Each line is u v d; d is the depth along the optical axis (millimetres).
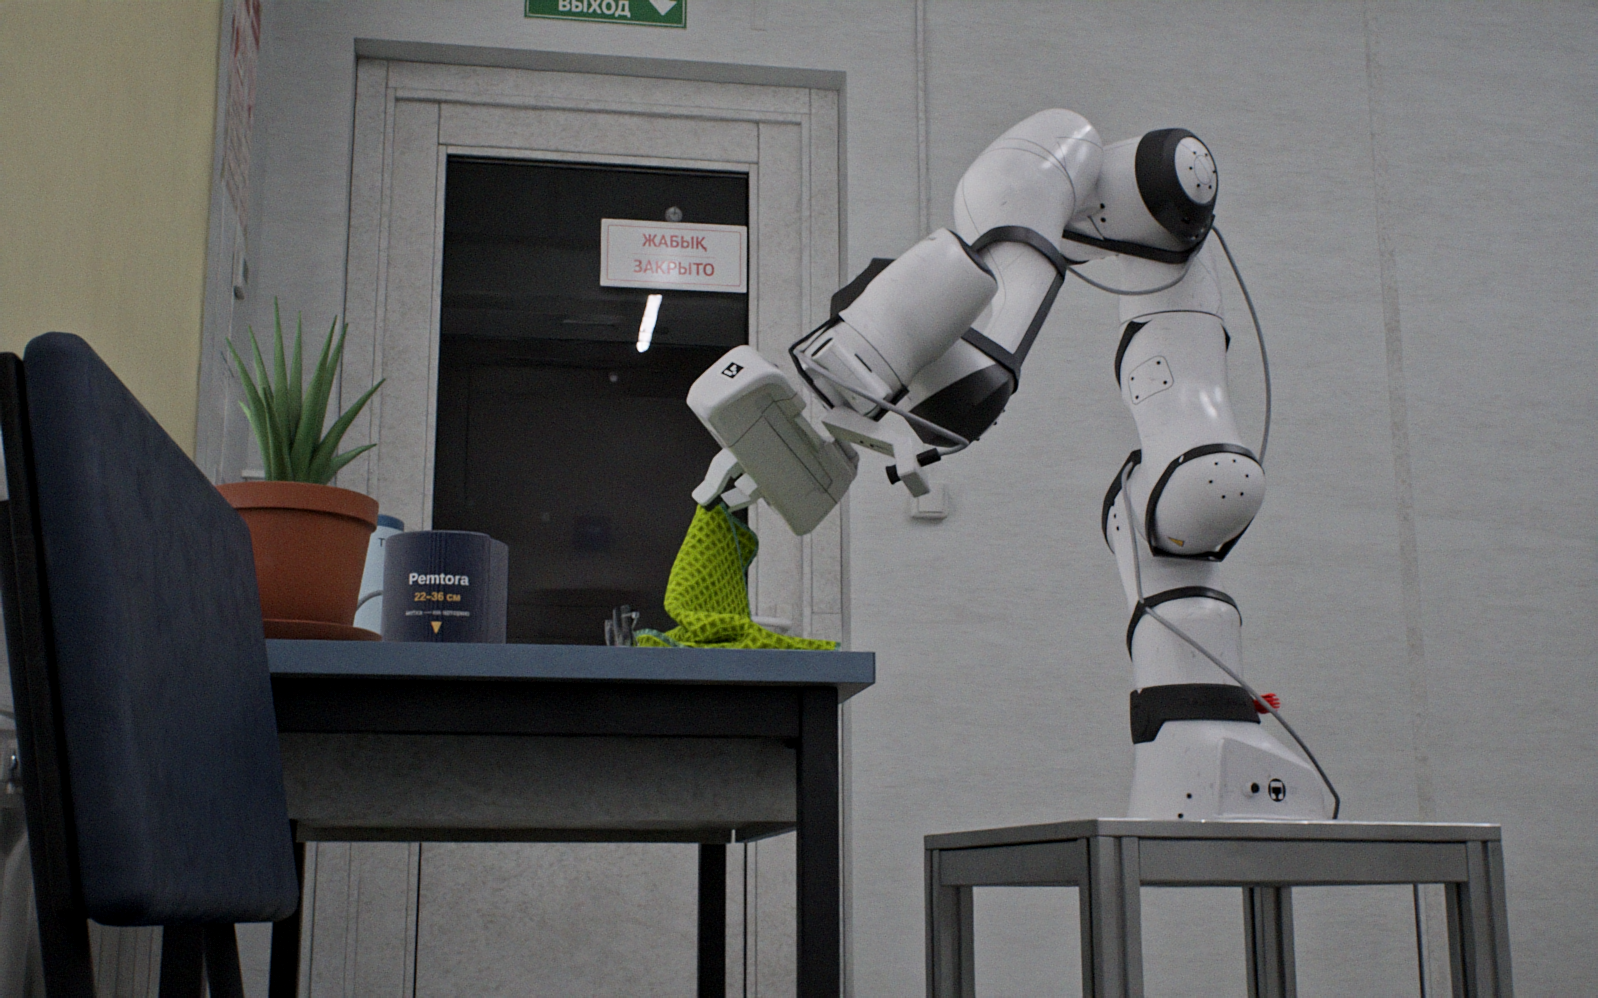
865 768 3267
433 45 3429
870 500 3370
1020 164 1814
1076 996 3243
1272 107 3664
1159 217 1903
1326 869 1712
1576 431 3622
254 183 3191
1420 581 3506
